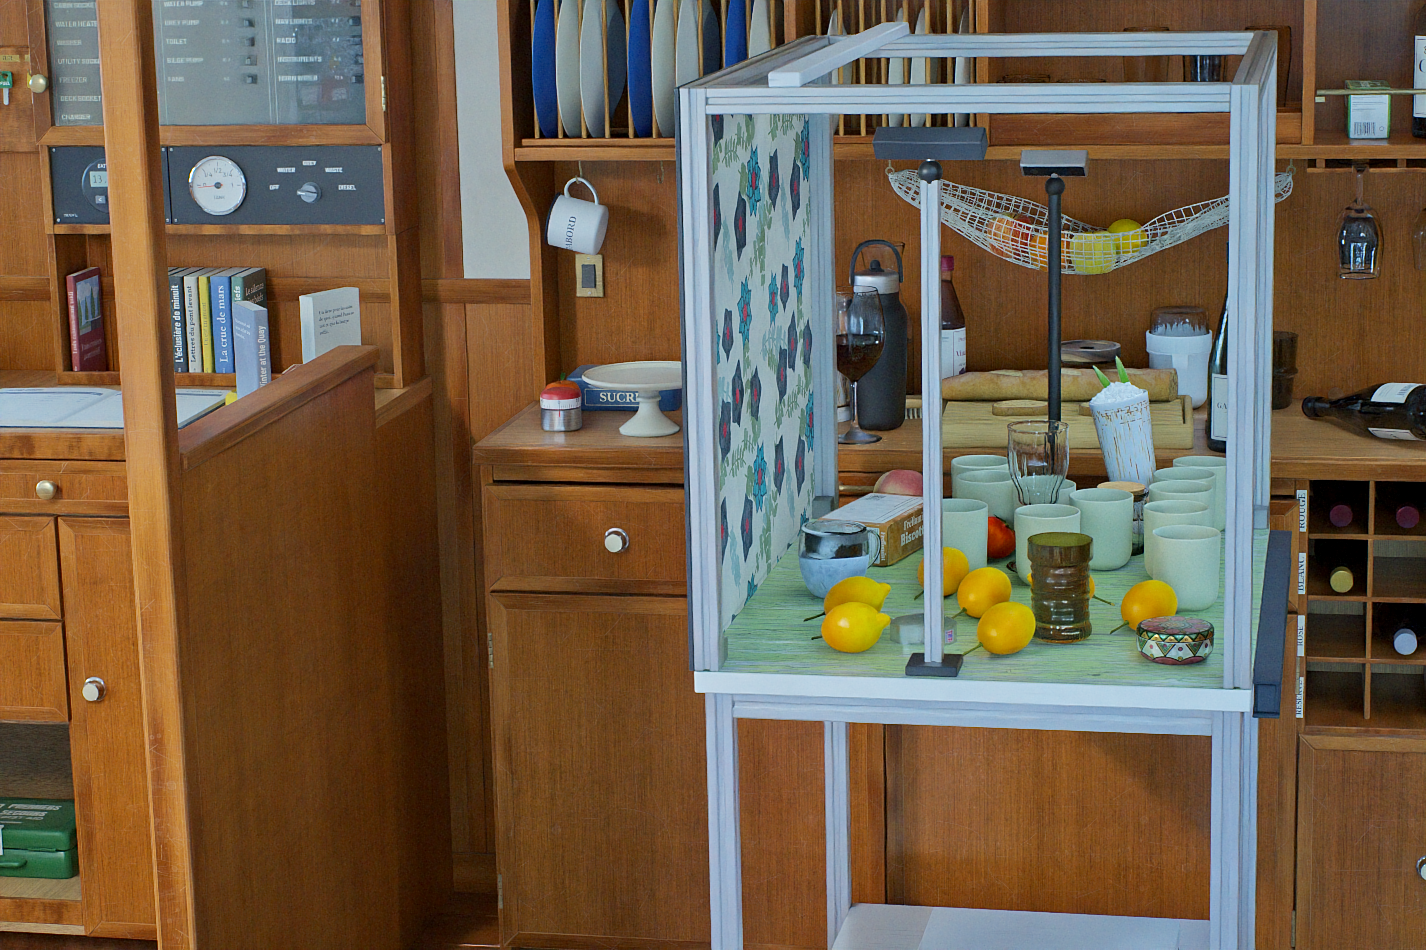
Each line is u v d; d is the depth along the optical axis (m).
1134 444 4.046
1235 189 3.229
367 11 4.682
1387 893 4.342
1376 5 4.515
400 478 4.788
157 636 3.577
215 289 4.875
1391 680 4.548
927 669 3.423
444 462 4.989
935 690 3.416
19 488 4.561
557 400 4.535
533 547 4.488
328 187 4.784
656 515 4.440
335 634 4.175
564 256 4.847
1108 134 4.416
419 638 4.907
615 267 4.834
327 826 4.156
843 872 4.347
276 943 3.958
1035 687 3.391
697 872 4.546
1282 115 4.361
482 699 5.064
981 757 4.419
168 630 3.572
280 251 4.967
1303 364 4.650
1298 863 4.357
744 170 3.703
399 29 4.773
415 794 4.901
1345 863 4.345
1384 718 4.357
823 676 3.441
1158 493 3.912
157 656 3.582
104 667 4.596
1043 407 4.387
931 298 3.357
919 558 3.982
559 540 4.478
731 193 3.627
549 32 4.554
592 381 4.463
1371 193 4.575
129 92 3.440
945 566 3.752
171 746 3.604
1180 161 4.621
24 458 4.548
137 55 3.430
